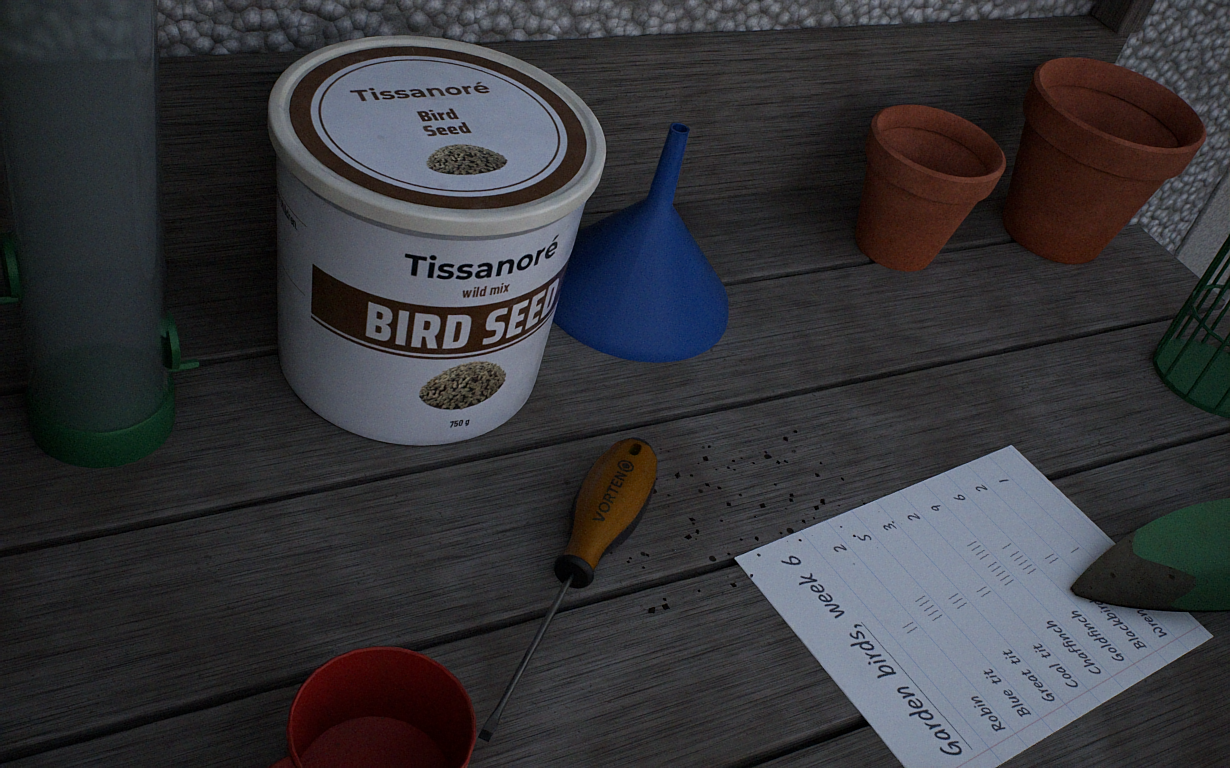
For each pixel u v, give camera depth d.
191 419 0.629
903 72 0.868
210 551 0.573
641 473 0.621
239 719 0.516
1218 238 1.254
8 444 0.595
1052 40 0.914
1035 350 0.819
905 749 0.570
